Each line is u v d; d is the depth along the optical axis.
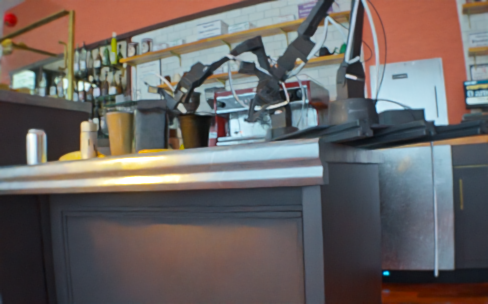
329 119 1.088
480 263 2.312
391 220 2.535
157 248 1.324
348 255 1.019
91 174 1.021
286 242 1.132
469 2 2.705
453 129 0.889
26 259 1.446
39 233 1.512
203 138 1.208
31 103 1.468
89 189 1.047
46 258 1.530
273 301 1.147
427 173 2.441
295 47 1.203
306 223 0.842
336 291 0.906
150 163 0.929
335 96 3.350
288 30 3.455
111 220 1.413
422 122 0.779
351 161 1.008
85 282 1.476
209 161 0.861
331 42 3.363
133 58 4.015
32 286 1.456
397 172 2.523
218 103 3.133
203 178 0.888
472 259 2.335
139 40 4.255
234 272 1.201
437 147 2.416
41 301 1.485
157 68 4.125
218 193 1.226
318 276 0.829
